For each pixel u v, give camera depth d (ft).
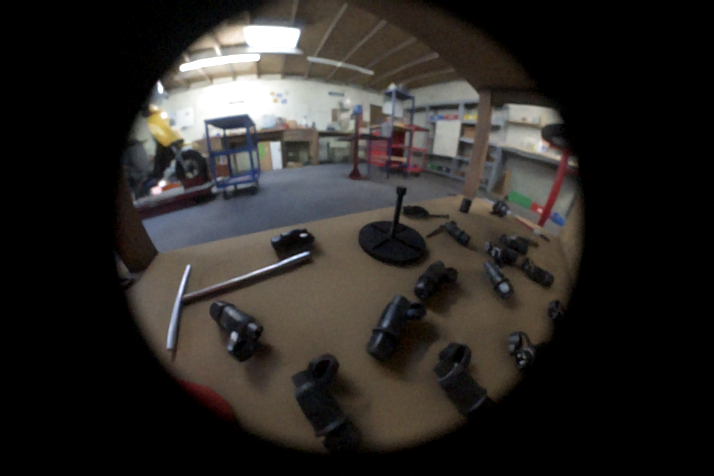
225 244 0.892
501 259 0.731
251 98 8.149
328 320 0.514
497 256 0.745
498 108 5.245
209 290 0.515
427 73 7.152
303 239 0.929
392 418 0.200
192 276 0.584
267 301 0.561
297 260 0.783
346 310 0.560
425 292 0.546
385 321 0.431
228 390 0.211
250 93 7.904
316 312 0.543
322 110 11.157
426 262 0.821
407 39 4.219
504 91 1.126
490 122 1.608
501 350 0.294
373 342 0.373
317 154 11.517
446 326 0.457
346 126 5.414
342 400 0.257
